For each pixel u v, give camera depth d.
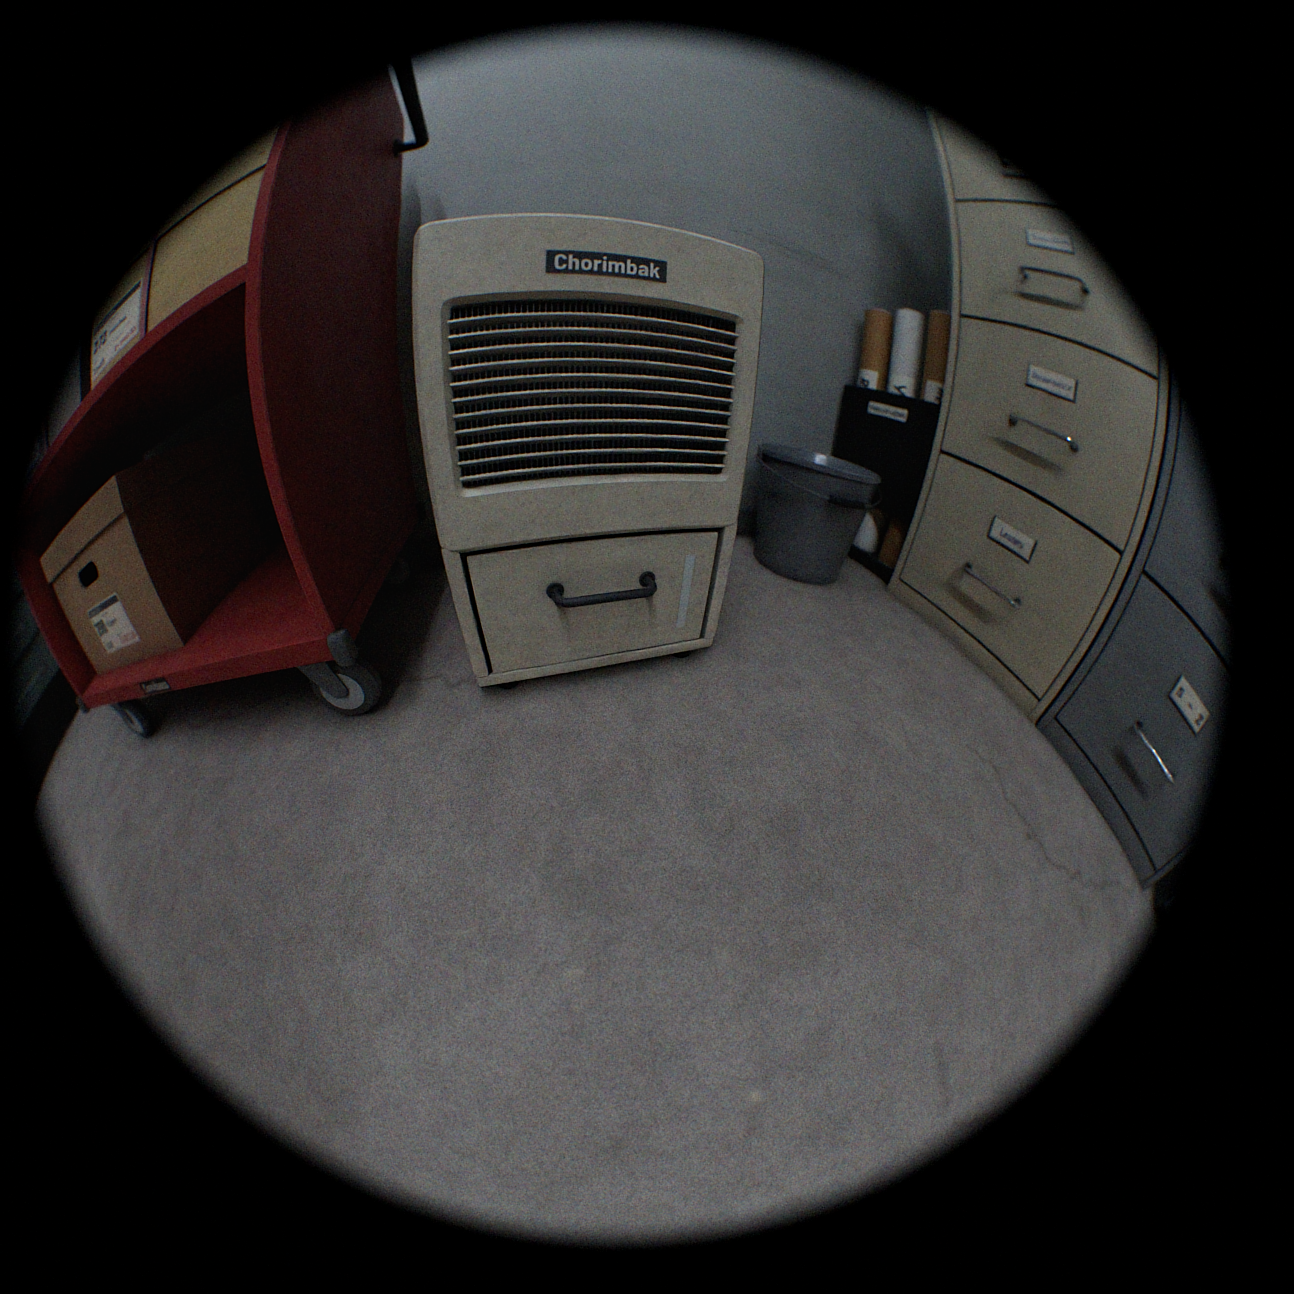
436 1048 0.121
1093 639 0.245
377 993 0.145
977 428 0.371
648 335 0.232
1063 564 0.273
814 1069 0.104
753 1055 0.128
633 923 0.230
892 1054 0.090
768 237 0.421
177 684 0.212
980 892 0.184
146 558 0.164
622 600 0.358
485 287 0.172
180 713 0.309
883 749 0.360
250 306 0.084
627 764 0.359
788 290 0.516
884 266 0.456
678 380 0.261
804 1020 0.144
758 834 0.292
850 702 0.427
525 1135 0.069
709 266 0.194
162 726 0.273
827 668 0.483
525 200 0.307
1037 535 0.315
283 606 0.314
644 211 0.366
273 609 0.309
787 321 0.569
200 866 0.156
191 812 0.199
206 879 0.150
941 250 0.372
